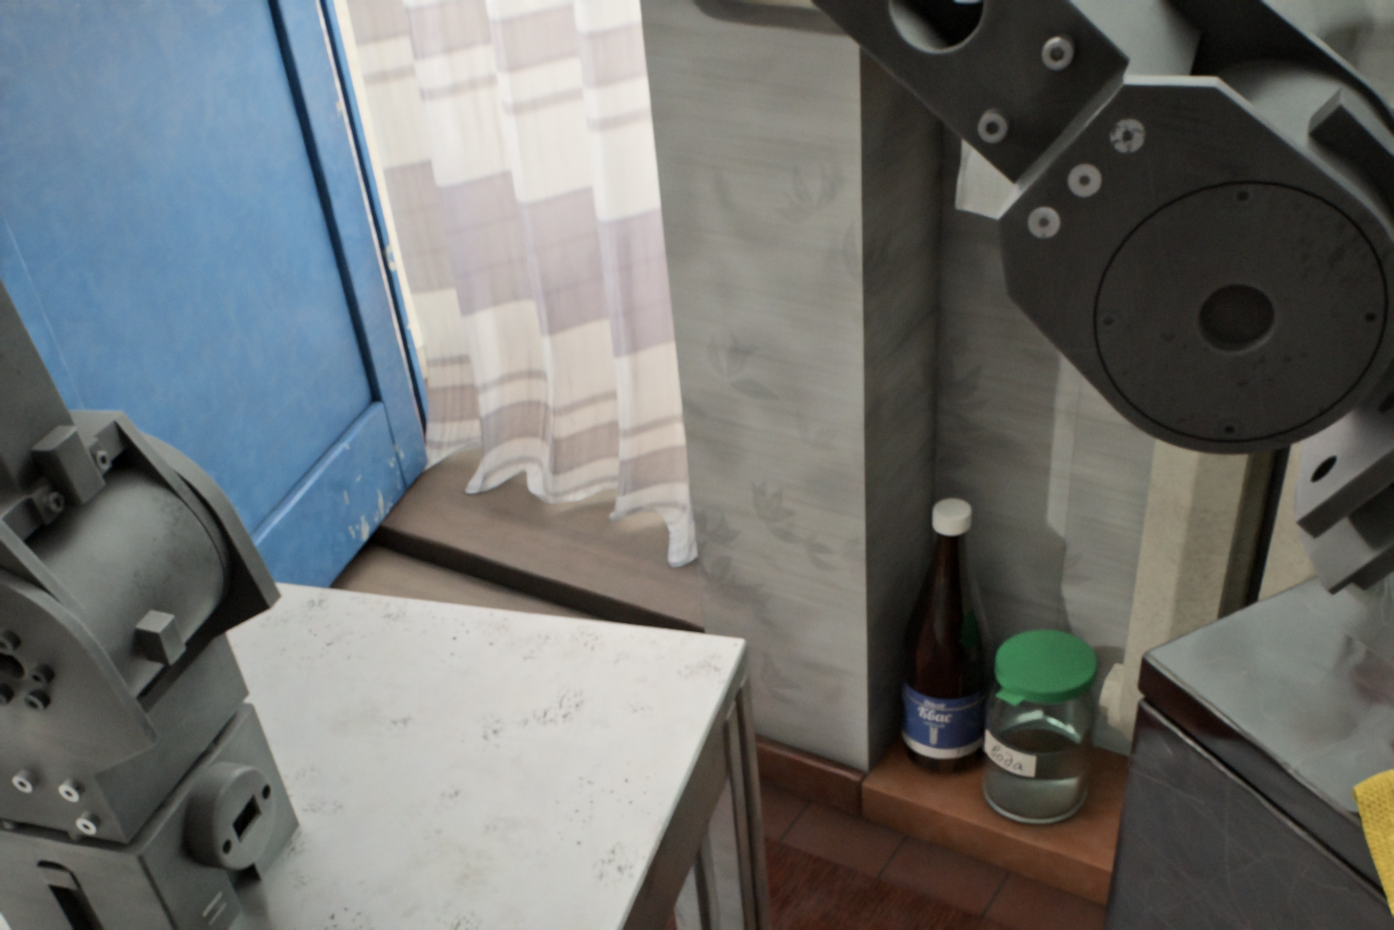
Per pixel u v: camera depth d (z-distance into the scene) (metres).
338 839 0.623
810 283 1.172
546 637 0.712
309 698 0.691
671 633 0.707
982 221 1.217
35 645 0.465
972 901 1.441
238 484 1.601
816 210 1.128
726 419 1.306
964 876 1.465
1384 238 0.272
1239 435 0.307
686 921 0.795
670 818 0.621
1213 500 1.121
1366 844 0.503
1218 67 0.314
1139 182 0.279
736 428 1.307
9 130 1.230
